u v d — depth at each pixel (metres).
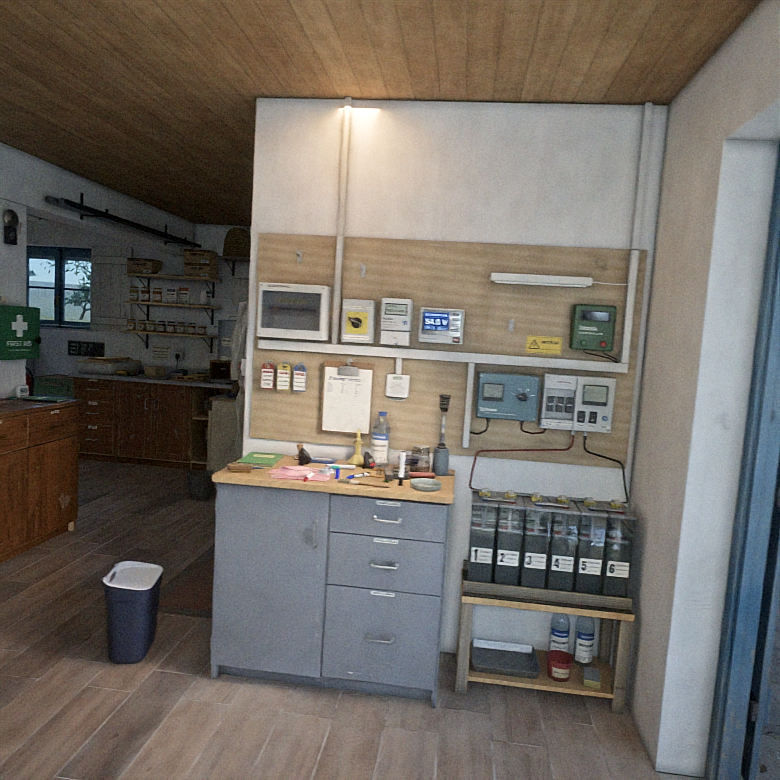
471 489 2.649
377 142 2.569
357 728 2.175
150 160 3.792
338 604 2.311
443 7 1.807
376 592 2.289
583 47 1.998
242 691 2.351
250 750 2.029
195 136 3.236
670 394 2.168
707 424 1.936
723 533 1.959
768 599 1.938
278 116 2.609
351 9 1.850
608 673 2.501
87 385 5.751
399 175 2.570
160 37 2.115
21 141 3.543
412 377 2.626
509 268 2.538
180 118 2.959
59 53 2.298
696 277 2.002
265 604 2.345
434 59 2.153
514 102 2.494
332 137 2.590
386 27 1.947
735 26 1.811
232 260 6.083
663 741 2.040
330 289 2.622
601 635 2.585
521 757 2.077
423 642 2.284
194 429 5.750
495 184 2.527
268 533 2.319
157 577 2.558
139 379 5.655
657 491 2.230
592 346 2.465
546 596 2.376
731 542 1.958
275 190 2.638
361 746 2.082
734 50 1.830
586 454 2.566
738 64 1.794
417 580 2.266
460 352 2.575
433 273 2.577
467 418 2.587
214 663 2.392
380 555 2.275
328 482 2.296
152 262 5.973
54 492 3.699
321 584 2.311
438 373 2.611
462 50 2.071
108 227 4.717
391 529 2.261
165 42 2.151
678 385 2.095
